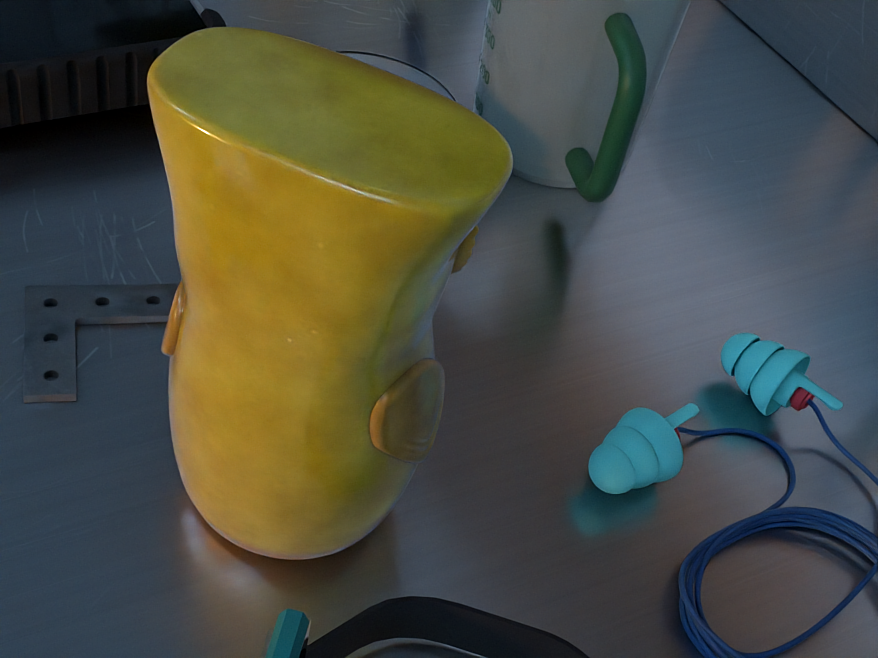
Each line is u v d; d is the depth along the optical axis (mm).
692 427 554
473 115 385
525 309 589
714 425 557
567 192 654
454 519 500
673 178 676
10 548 461
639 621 481
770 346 555
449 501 506
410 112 381
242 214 370
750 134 715
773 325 608
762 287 626
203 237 382
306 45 396
